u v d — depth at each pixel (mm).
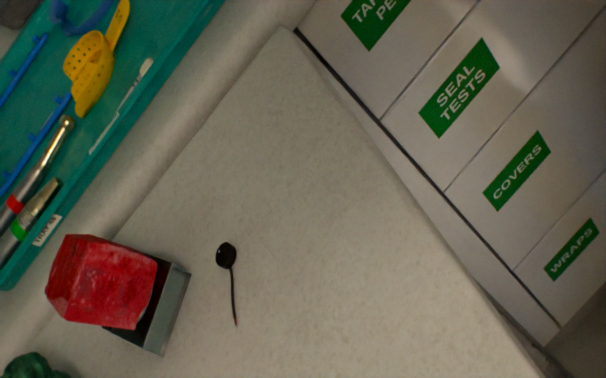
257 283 428
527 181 818
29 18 726
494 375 318
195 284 462
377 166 403
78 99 605
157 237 504
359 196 403
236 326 427
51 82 685
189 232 484
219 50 538
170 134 544
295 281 410
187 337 449
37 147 656
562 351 1180
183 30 538
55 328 542
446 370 333
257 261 435
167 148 546
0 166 689
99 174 581
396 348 354
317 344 385
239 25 533
